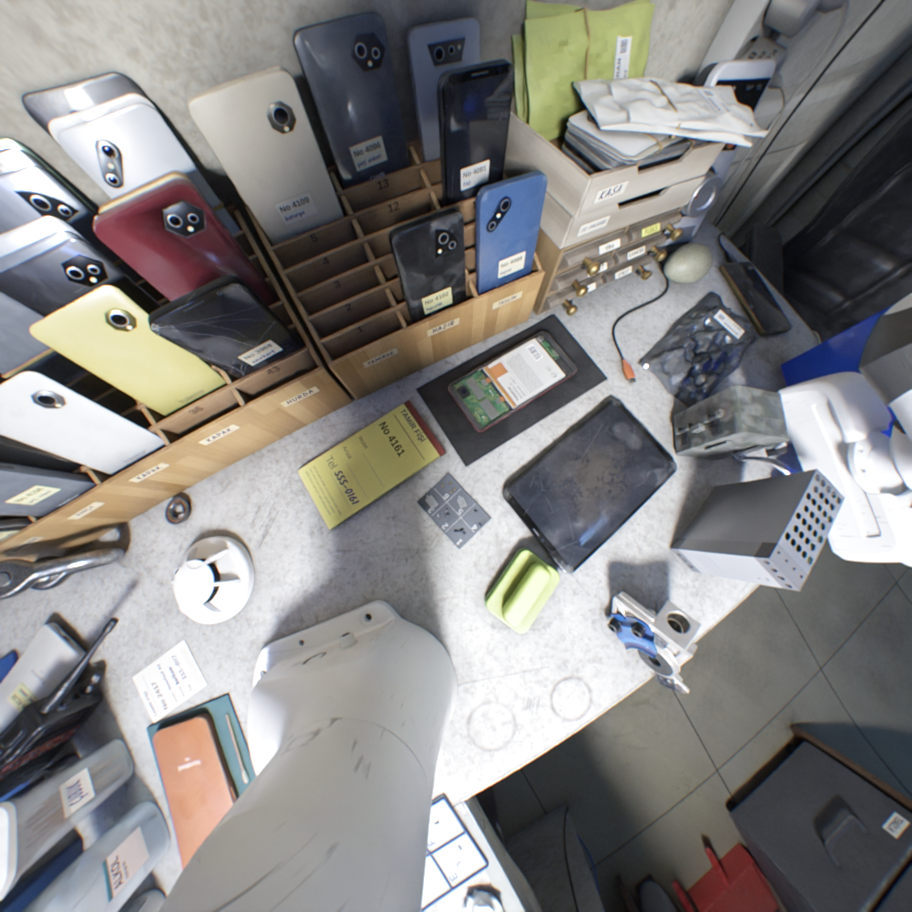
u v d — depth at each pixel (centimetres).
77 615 29.8
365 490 33.8
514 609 27.8
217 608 29.1
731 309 42.3
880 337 12.7
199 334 20.3
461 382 37.6
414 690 21.7
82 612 30.0
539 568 28.9
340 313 29.2
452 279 28.8
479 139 24.7
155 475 28.8
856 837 58.8
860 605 94.8
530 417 36.8
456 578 31.9
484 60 23.9
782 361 39.8
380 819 11.0
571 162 23.8
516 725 27.8
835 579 98.0
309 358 29.7
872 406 21.7
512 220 26.0
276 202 23.4
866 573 98.2
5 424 18.7
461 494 34.2
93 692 26.6
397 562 32.3
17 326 19.0
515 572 30.6
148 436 26.3
